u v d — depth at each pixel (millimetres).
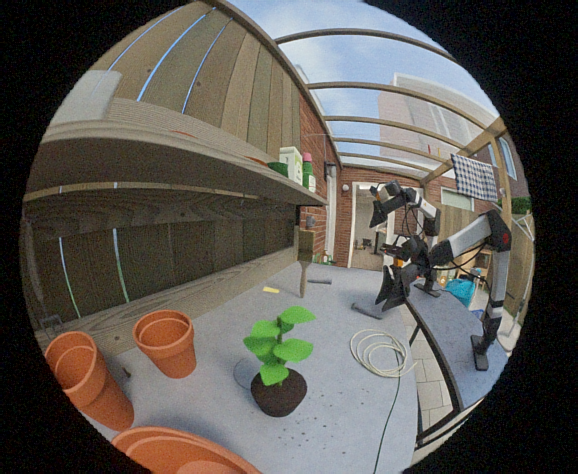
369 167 2944
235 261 597
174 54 143
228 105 421
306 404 156
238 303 471
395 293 347
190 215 342
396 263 362
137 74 104
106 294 197
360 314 400
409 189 512
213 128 340
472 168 403
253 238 683
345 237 3548
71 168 51
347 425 103
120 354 162
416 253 342
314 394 174
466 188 487
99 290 181
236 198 475
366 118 1300
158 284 329
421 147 2175
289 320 117
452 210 2053
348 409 132
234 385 189
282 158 568
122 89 100
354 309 430
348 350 269
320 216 1701
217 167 211
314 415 133
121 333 181
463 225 1906
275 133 727
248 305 464
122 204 192
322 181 1690
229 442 81
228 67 339
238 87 426
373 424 89
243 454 65
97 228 151
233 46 288
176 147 124
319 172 1553
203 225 449
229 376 208
